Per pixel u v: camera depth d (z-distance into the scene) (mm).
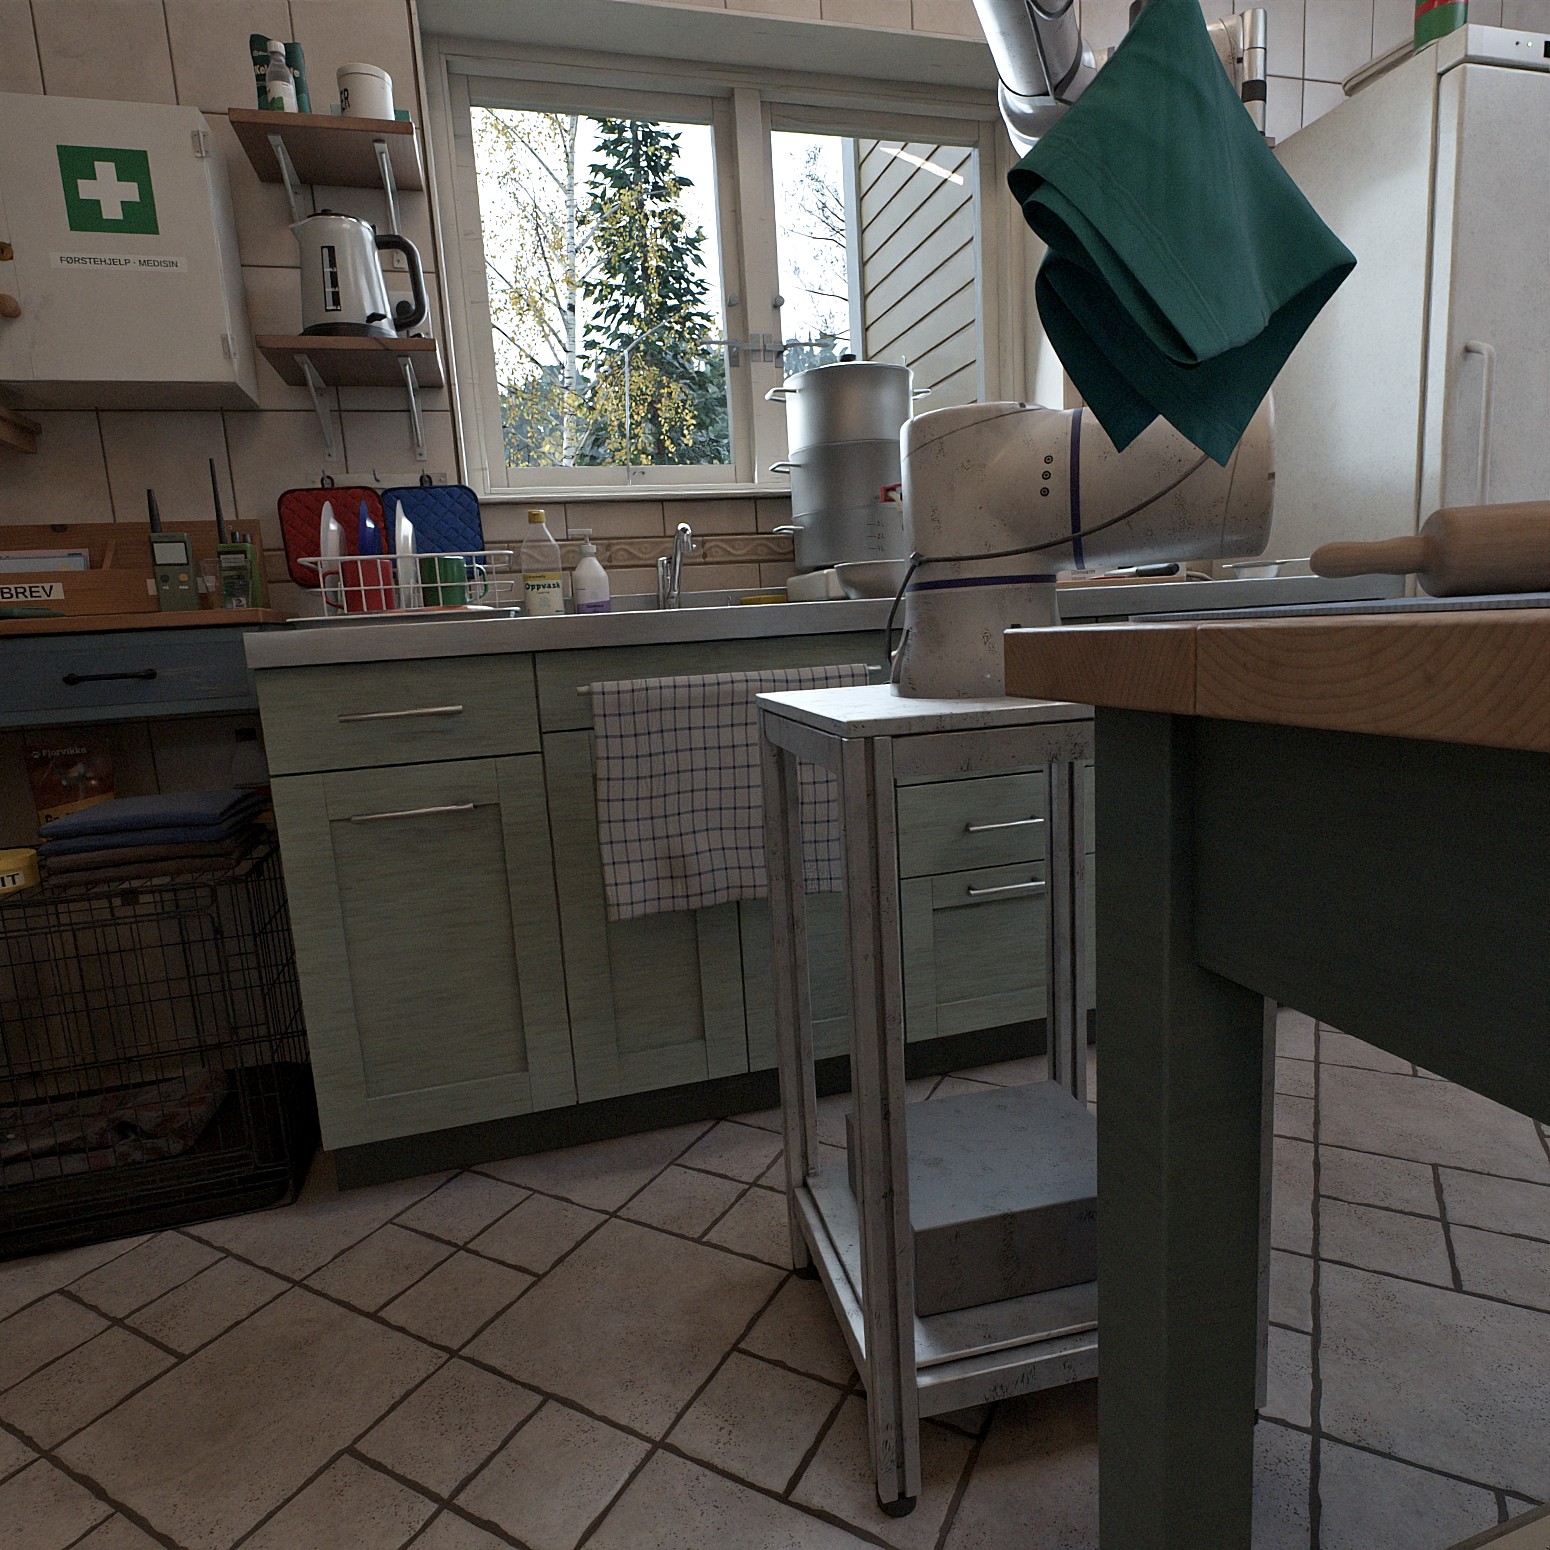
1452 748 330
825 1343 1179
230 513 1850
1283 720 336
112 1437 1101
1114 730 487
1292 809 400
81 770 1733
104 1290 1361
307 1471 1039
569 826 1519
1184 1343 503
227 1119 1705
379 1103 1497
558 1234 1427
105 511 1794
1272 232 564
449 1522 969
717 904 1513
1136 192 504
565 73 2062
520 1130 1639
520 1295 1303
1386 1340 1132
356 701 1408
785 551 2159
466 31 1973
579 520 2029
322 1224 1487
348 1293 1324
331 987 1453
